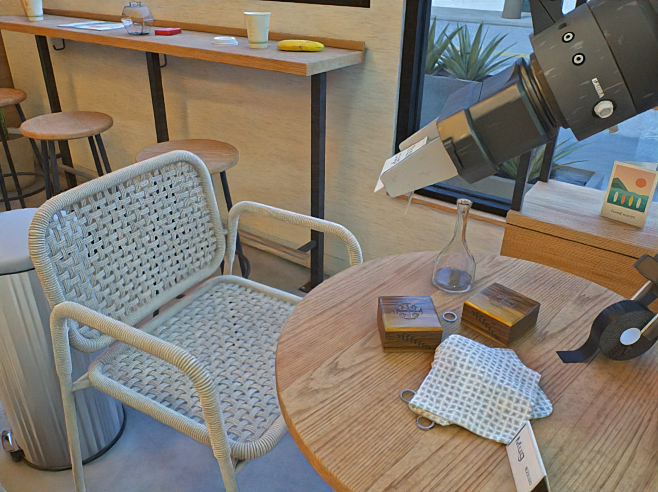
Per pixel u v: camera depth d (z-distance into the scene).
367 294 0.873
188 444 1.525
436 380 0.665
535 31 0.379
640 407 0.660
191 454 1.495
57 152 3.318
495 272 0.941
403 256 0.986
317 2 1.902
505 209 1.793
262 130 2.259
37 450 1.406
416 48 1.771
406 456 0.590
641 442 0.611
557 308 0.847
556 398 0.672
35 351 1.259
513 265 0.964
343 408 0.651
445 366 0.676
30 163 3.152
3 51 3.213
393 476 0.566
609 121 0.373
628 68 0.343
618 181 1.333
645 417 0.645
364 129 1.967
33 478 1.414
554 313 0.834
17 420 1.367
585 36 0.351
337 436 0.613
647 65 0.339
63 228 1.061
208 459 1.481
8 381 1.298
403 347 0.741
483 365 0.670
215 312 1.349
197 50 1.817
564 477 0.568
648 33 0.332
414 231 2.010
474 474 0.570
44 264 1.010
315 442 0.605
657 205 1.456
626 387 0.691
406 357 0.737
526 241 1.397
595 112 0.368
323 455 0.589
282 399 0.663
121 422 1.563
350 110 1.971
